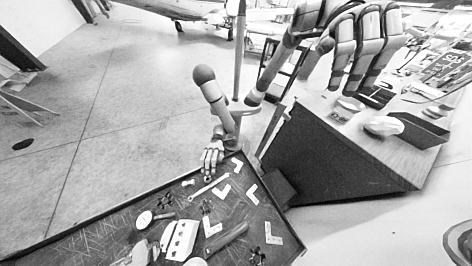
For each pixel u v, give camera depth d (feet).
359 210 1.594
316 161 2.189
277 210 1.457
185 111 6.556
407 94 3.672
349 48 0.446
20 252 1.007
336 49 0.475
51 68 8.305
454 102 2.916
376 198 1.601
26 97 6.181
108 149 4.667
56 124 5.230
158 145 4.984
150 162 4.469
